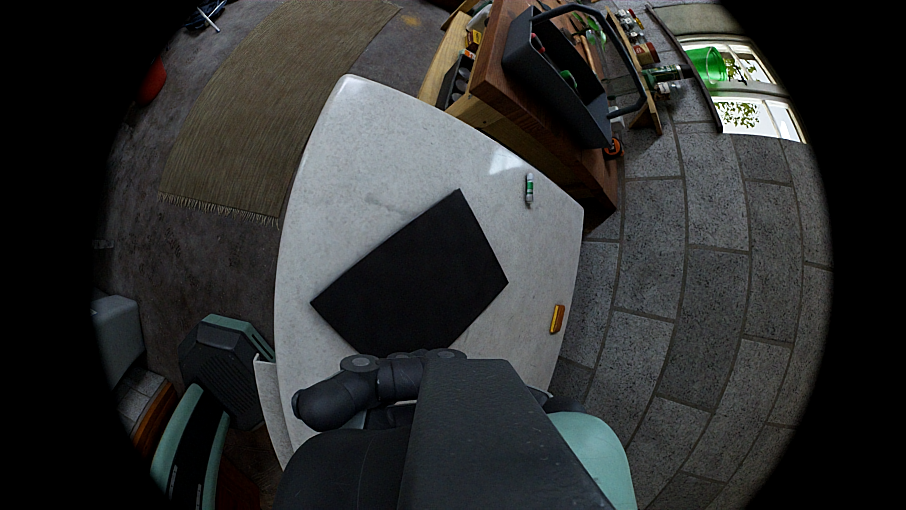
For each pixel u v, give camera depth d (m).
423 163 0.253
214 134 0.440
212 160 0.474
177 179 0.355
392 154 0.229
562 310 0.461
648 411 0.415
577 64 0.335
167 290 0.382
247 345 0.559
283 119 0.650
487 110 0.369
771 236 0.161
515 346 0.399
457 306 0.296
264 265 0.729
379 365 0.071
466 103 0.380
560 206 0.437
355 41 0.715
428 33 0.944
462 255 0.291
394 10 0.751
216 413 0.359
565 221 0.455
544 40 0.295
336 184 0.200
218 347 0.446
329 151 0.188
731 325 0.269
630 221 0.574
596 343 0.622
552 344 0.485
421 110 0.239
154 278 0.316
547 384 0.509
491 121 0.405
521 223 0.367
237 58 0.338
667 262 0.465
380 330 0.238
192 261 0.487
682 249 0.426
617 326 0.574
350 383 0.058
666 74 0.321
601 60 0.597
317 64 0.650
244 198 0.626
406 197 0.248
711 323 0.325
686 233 0.416
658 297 0.479
